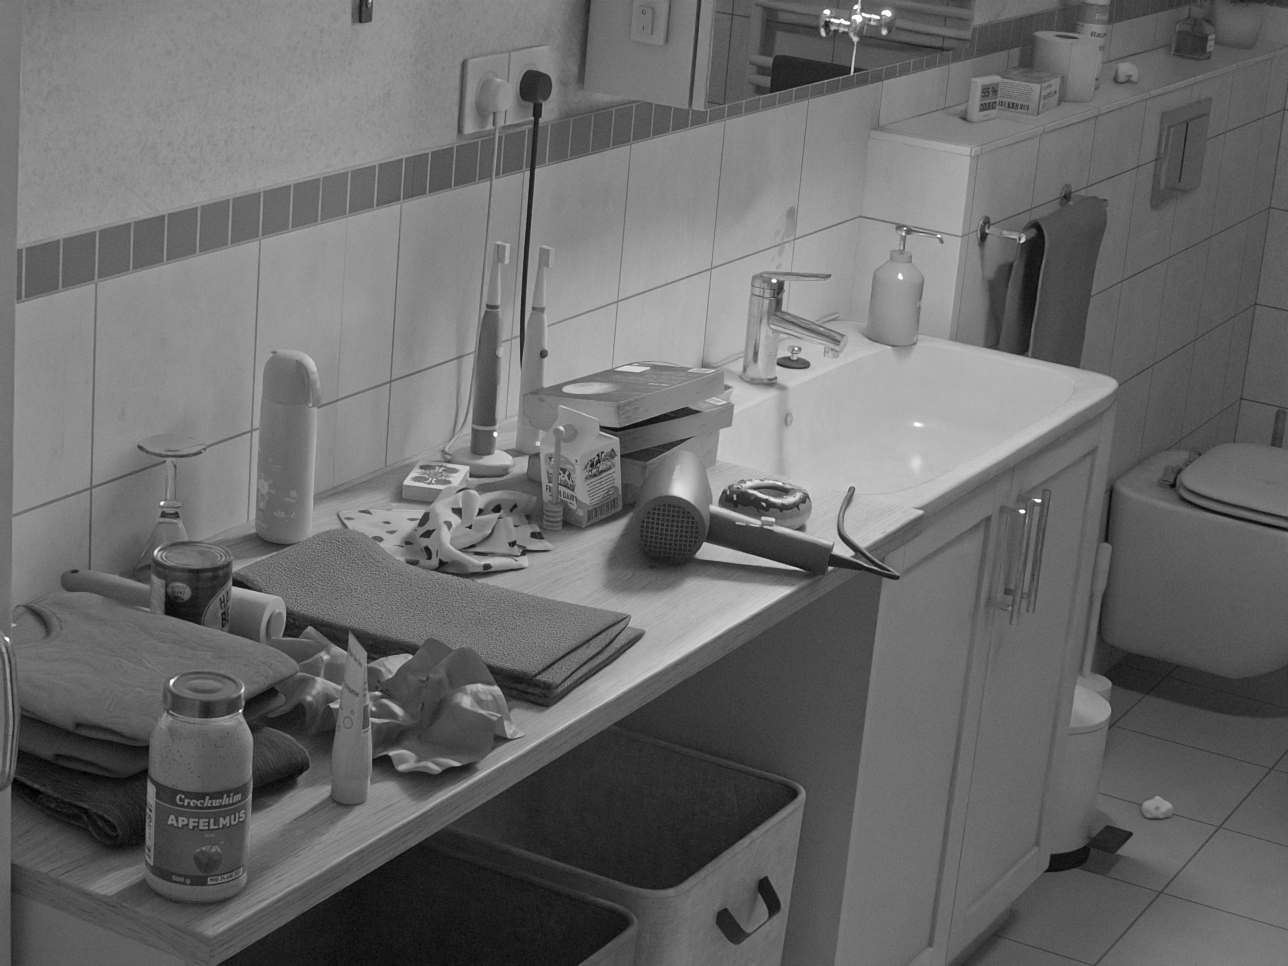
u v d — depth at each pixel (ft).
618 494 9.423
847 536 9.426
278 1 8.630
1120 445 15.810
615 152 10.761
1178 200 15.767
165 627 7.382
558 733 7.660
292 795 7.096
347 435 9.511
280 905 6.557
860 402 12.434
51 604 7.503
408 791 7.183
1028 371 12.473
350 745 7.012
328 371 9.316
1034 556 11.445
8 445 6.194
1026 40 14.496
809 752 10.210
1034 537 11.847
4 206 5.998
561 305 10.653
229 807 6.404
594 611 8.377
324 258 9.141
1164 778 15.110
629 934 8.859
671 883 10.498
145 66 8.118
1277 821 14.659
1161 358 16.160
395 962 9.563
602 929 9.082
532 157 10.098
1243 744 15.674
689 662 8.330
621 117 10.740
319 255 9.111
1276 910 13.598
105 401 8.271
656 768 10.421
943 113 13.529
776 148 12.053
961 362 12.627
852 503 9.850
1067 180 13.963
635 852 10.552
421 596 8.395
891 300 12.510
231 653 7.228
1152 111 14.970
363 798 7.085
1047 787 12.818
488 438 9.811
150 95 8.171
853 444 12.369
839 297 13.037
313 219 9.033
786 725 10.233
